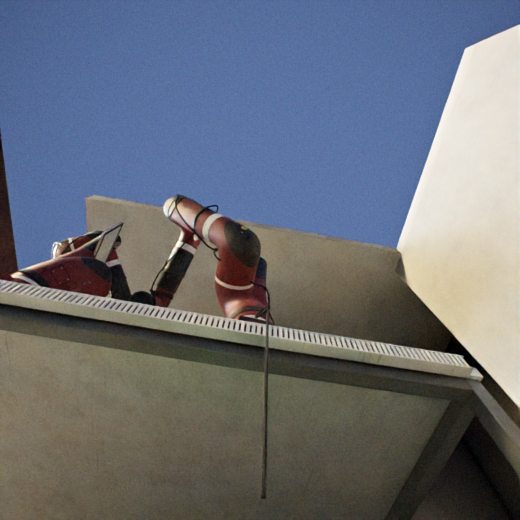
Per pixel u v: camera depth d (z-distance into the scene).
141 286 2.419
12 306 0.654
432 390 0.679
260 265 1.235
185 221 1.024
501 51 1.550
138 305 0.683
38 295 0.643
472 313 1.466
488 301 1.380
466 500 1.808
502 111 1.483
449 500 1.793
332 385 0.728
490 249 1.420
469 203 1.619
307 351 0.674
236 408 0.760
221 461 0.834
